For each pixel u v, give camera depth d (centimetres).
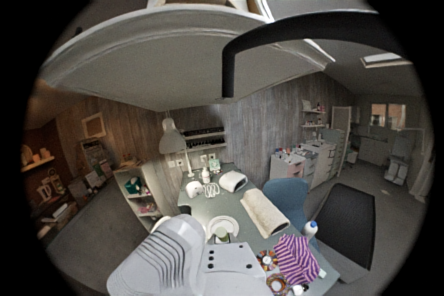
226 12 8.4
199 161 135.1
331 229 66.6
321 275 19.2
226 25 10.6
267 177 178.4
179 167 129.4
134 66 14.1
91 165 63.5
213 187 95.0
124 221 77.1
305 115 167.1
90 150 64.0
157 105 54.9
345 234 54.3
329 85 169.3
